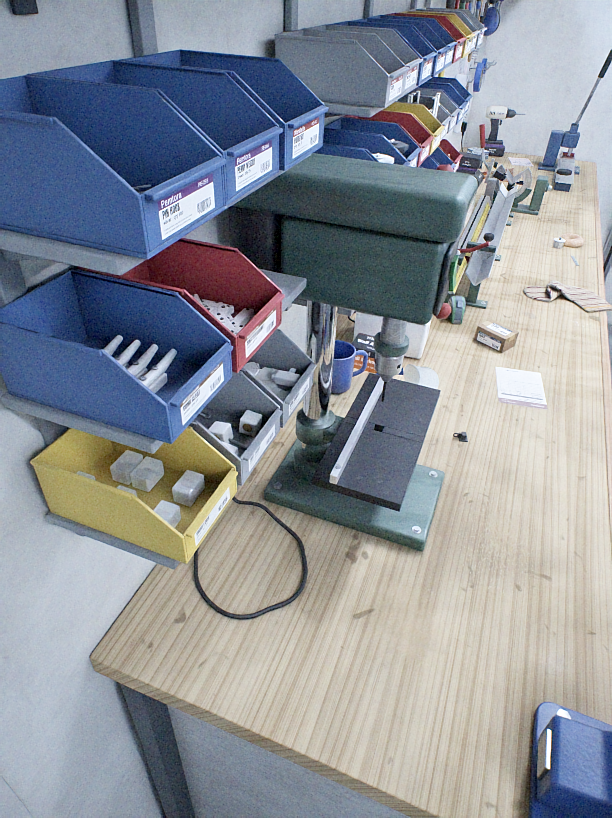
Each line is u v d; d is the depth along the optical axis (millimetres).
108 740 887
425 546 926
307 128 538
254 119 488
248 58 566
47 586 641
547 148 2752
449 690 741
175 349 525
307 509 960
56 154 329
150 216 340
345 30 917
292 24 825
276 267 776
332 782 823
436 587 865
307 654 773
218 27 677
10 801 667
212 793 1077
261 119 486
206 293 614
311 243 716
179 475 628
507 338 1391
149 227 342
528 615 833
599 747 624
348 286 731
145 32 544
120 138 422
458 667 766
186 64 592
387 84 750
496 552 922
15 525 567
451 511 989
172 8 592
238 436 683
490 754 683
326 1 949
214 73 478
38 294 488
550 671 767
